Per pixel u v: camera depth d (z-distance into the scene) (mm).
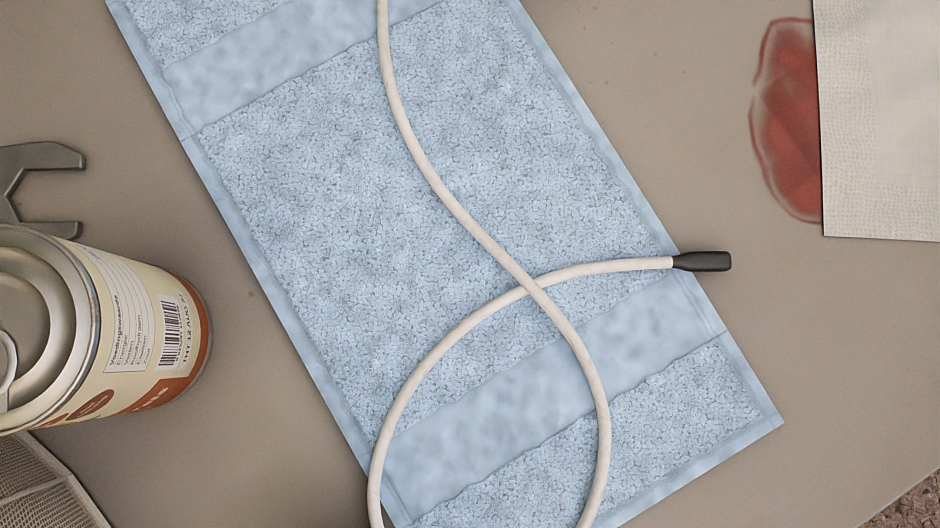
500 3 349
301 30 346
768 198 341
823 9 353
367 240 331
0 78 346
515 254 331
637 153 343
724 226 338
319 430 323
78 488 314
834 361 330
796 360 330
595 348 325
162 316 274
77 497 312
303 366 327
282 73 342
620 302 328
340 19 347
